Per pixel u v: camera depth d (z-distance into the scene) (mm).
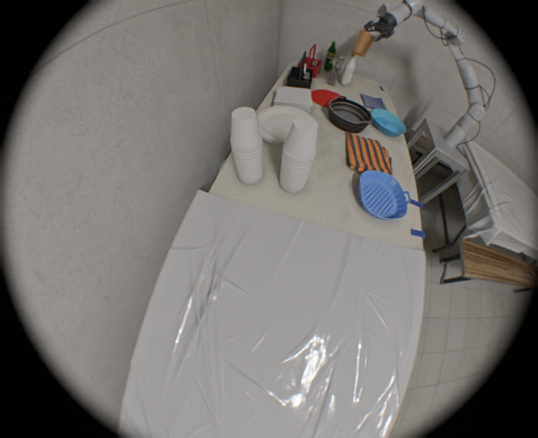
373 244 476
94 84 187
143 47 242
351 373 316
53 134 149
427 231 1284
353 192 557
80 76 153
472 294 985
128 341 402
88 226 265
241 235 479
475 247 766
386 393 273
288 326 378
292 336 367
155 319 355
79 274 245
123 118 285
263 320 384
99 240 299
